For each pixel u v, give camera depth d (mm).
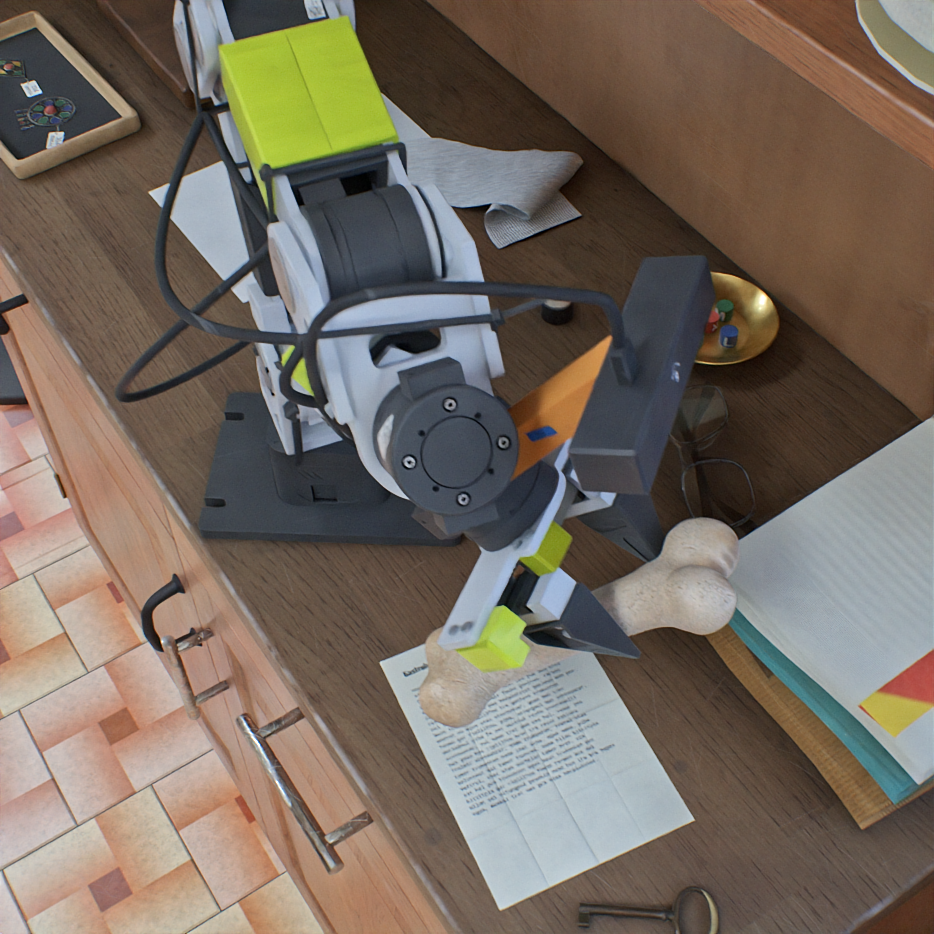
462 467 590
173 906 1672
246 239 824
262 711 1181
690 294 602
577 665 877
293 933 1647
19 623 1938
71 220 1168
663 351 580
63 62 1306
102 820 1746
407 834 808
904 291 957
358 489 937
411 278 637
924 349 966
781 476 971
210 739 1690
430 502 590
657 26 1063
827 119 945
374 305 610
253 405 1015
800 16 596
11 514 2062
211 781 1776
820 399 1016
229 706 1361
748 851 796
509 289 534
